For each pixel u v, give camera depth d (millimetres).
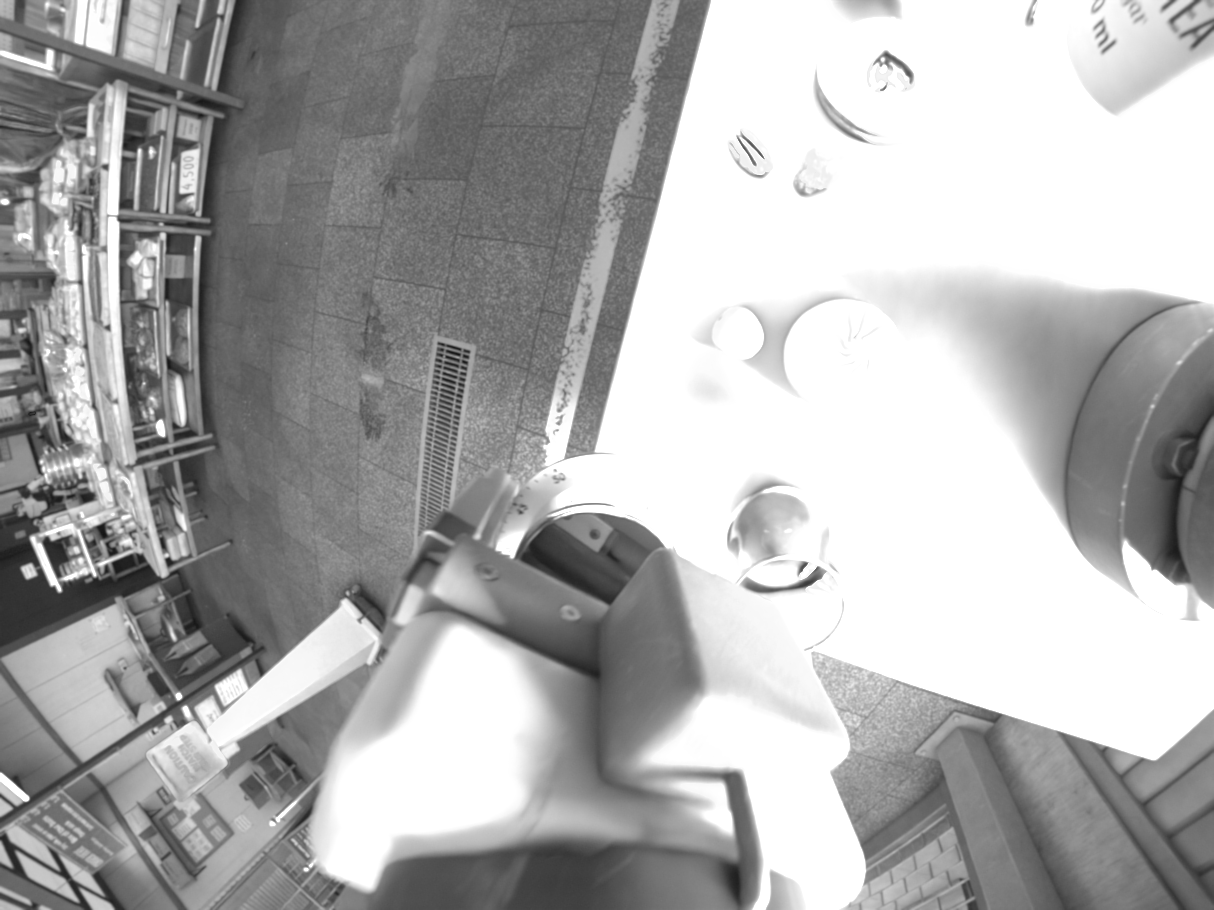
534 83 1053
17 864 1210
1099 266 123
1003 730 962
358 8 1155
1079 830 543
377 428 1677
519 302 1290
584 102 1026
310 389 1798
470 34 1059
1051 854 576
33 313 2653
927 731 1133
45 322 2807
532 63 1032
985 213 144
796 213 184
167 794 3294
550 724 51
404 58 1165
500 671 55
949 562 197
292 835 3360
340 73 1277
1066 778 653
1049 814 644
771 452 224
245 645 3070
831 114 156
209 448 2324
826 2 137
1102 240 119
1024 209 134
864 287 182
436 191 1283
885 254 172
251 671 3139
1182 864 319
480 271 1309
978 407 172
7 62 768
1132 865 393
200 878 2694
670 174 201
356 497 1857
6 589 2397
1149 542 111
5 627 2118
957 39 118
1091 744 642
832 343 166
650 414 245
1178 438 96
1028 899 501
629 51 929
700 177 196
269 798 3803
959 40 118
